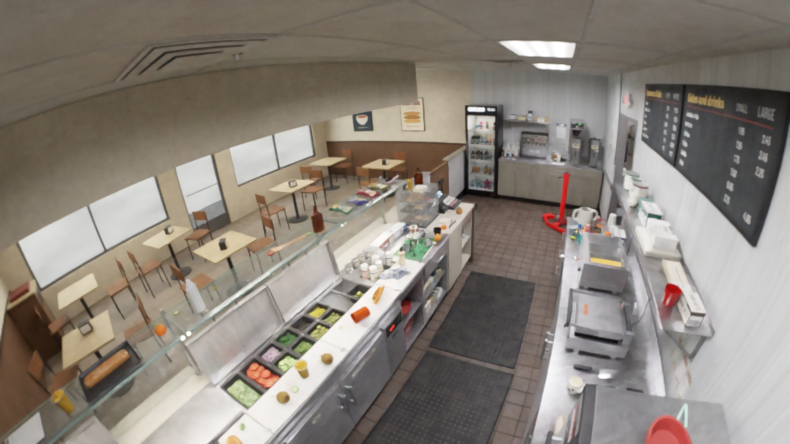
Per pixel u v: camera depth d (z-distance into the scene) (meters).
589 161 5.619
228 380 1.745
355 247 3.228
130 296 4.080
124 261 4.406
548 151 6.258
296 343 2.087
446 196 4.155
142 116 1.324
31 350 2.258
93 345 2.058
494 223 5.576
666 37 0.932
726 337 0.833
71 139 0.981
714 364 0.867
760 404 0.496
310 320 2.325
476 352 2.969
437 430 2.233
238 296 1.653
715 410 0.655
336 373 1.950
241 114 1.947
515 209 6.078
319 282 2.602
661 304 1.209
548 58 2.808
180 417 1.376
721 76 0.956
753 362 0.608
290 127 2.382
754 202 0.734
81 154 1.049
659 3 0.565
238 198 6.685
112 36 0.497
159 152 1.475
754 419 0.497
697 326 1.017
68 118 0.938
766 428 0.424
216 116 1.774
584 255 2.338
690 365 1.081
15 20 0.190
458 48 2.293
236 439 1.300
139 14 0.454
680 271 1.338
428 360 2.939
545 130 6.089
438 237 3.206
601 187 5.561
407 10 1.001
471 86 6.430
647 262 1.537
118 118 1.196
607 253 2.443
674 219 1.689
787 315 0.490
